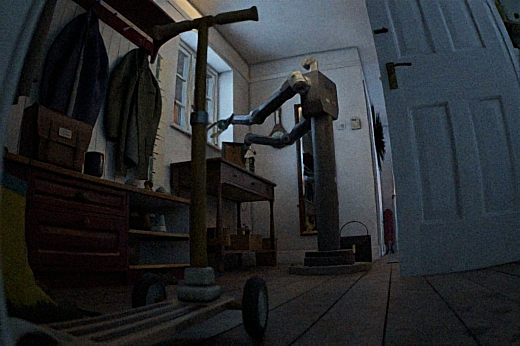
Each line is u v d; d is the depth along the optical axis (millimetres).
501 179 1361
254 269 2988
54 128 1228
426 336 511
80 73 1716
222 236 2418
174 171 2620
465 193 1435
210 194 3073
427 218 1513
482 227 1369
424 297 914
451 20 1569
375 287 1289
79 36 1665
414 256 1498
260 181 3220
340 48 4046
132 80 2097
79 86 1741
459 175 1462
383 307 851
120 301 1028
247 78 4316
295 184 3954
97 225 1386
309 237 3793
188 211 2107
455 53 1538
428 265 1460
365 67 4499
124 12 2127
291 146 4051
